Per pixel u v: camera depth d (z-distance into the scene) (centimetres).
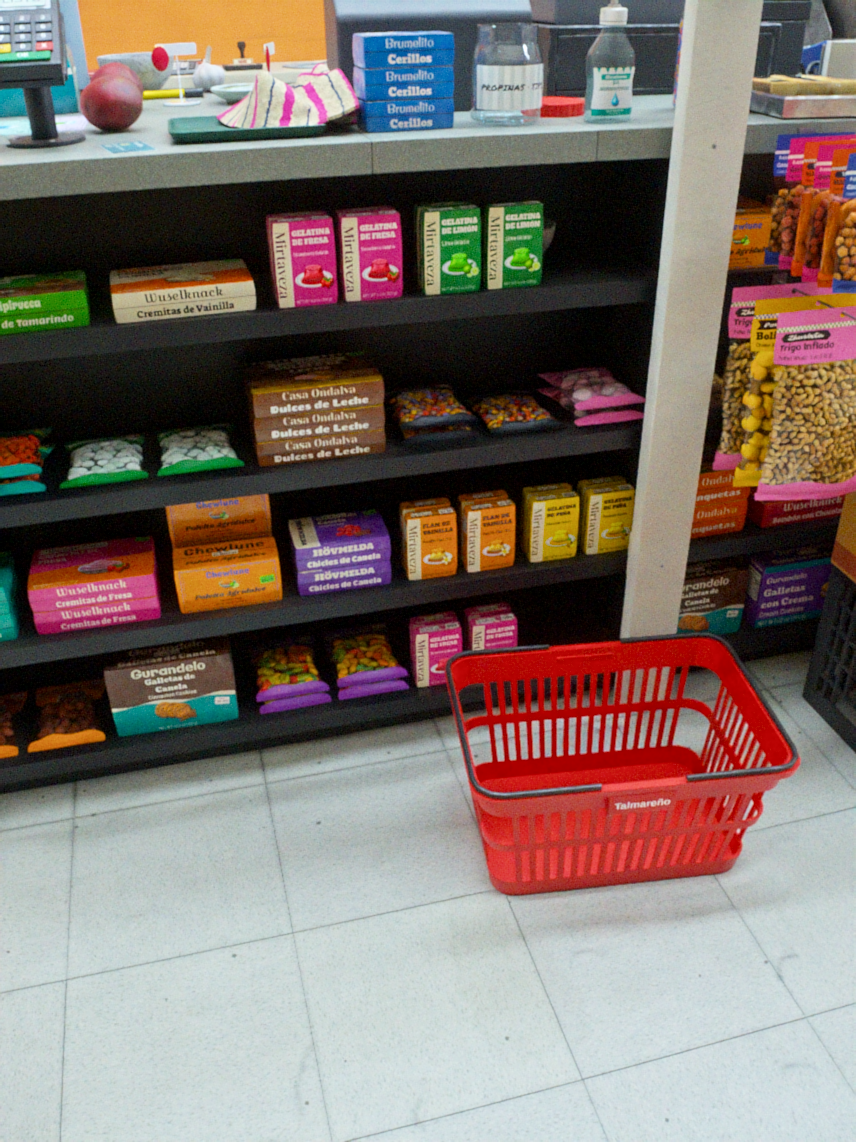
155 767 165.1
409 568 158.6
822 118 136.1
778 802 156.3
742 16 120.0
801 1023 123.2
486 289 138.6
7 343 122.9
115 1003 127.1
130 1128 112.9
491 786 160.0
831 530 173.4
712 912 138.3
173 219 140.4
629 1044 121.4
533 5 161.5
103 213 137.6
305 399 139.9
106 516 160.6
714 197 131.1
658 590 163.2
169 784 161.8
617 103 130.5
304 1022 124.7
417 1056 120.5
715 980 128.9
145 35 294.3
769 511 171.3
